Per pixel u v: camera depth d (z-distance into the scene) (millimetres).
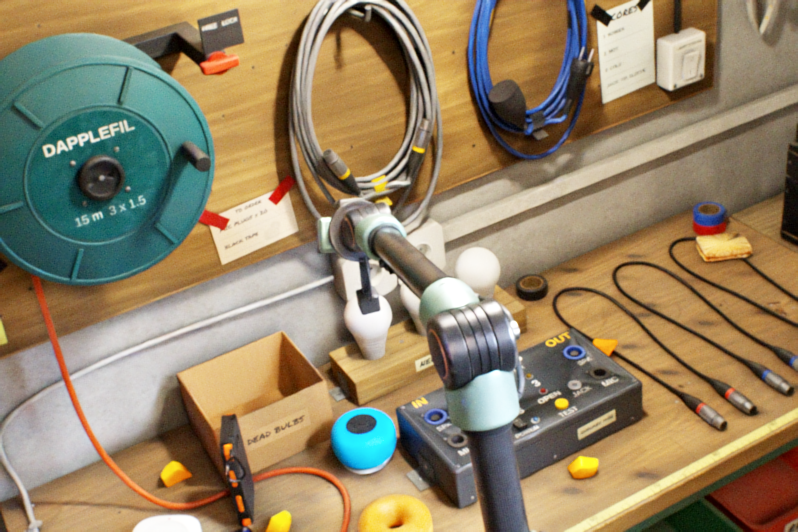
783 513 1690
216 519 1471
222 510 1484
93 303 1472
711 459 1451
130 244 1310
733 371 1594
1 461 1522
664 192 1937
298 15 1436
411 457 1525
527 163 1756
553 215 1832
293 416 1527
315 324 1691
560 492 1436
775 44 1911
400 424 1520
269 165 1511
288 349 1639
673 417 1528
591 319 1740
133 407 1596
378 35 1505
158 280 1505
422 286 979
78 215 1262
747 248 1815
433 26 1541
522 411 1477
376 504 1400
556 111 1649
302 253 1622
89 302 1469
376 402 1634
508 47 1619
